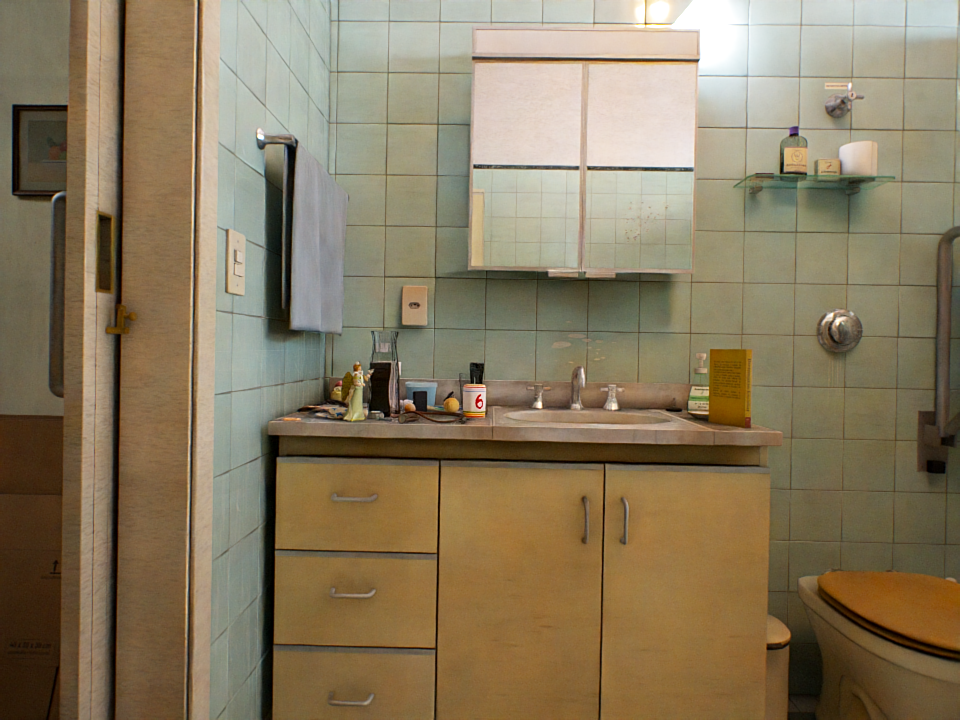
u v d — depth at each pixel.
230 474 1.195
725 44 1.822
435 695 1.379
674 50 1.673
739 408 1.387
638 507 1.348
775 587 1.831
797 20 1.818
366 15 1.841
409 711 1.361
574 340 1.837
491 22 1.837
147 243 1.046
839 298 1.822
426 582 1.358
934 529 1.821
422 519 1.357
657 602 1.349
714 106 1.824
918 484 1.821
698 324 1.830
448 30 1.837
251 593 1.311
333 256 1.616
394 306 1.846
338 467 1.360
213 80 1.086
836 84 1.816
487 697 1.357
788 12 1.818
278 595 1.364
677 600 1.348
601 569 1.351
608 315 1.834
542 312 1.838
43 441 1.793
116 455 1.063
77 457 0.975
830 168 1.746
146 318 1.047
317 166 1.477
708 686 1.348
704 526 1.346
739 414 1.387
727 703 1.348
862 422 1.823
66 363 0.974
